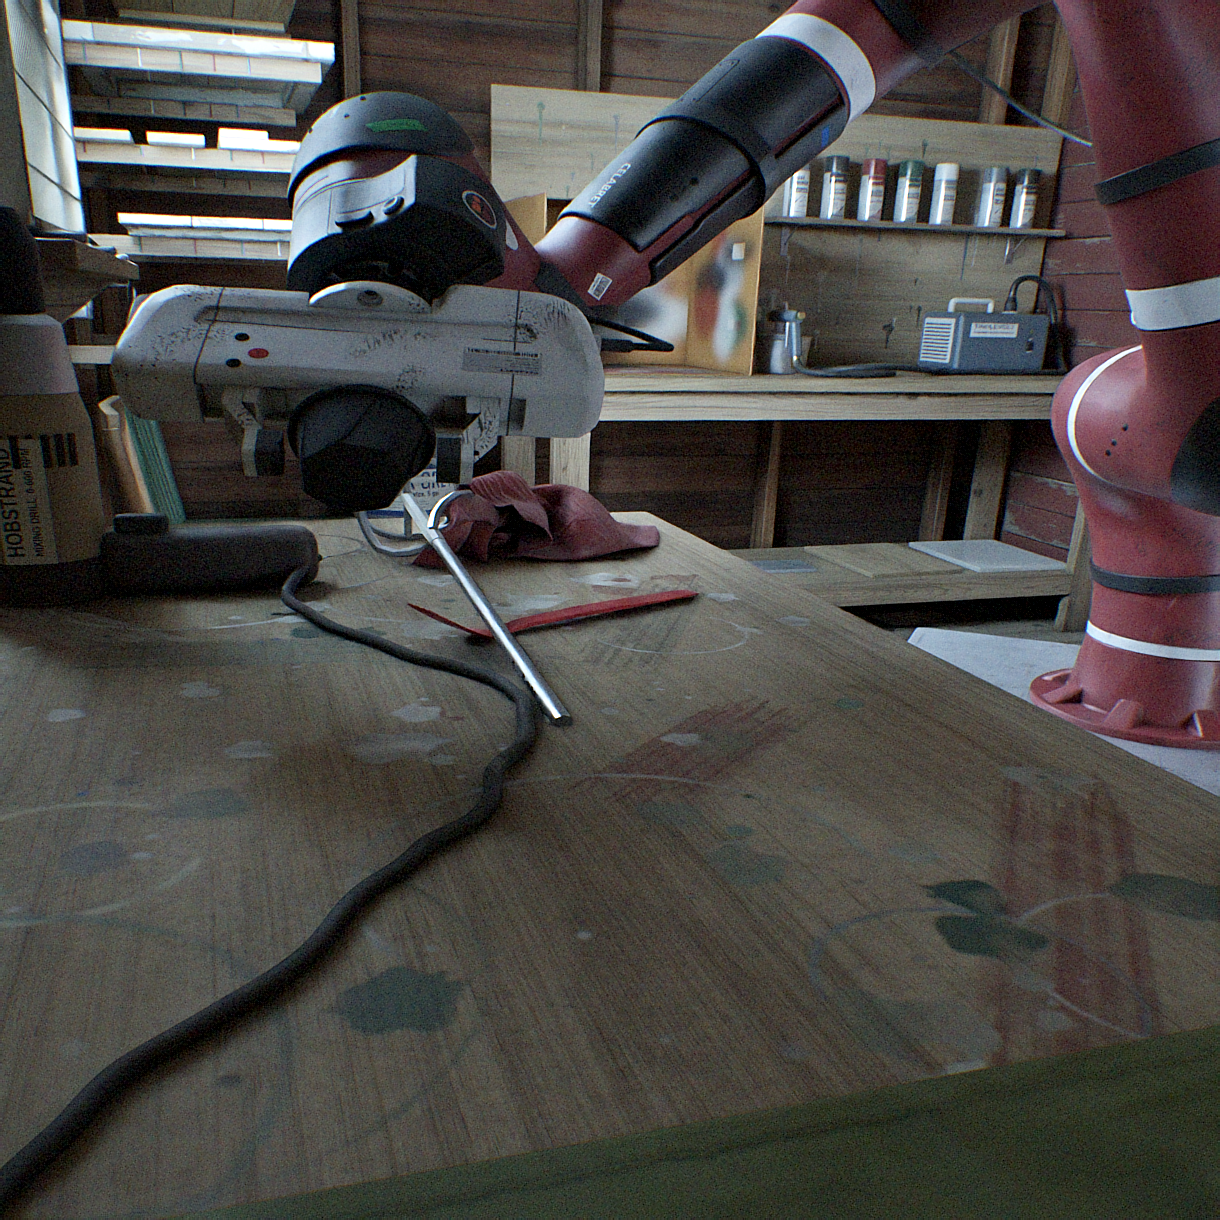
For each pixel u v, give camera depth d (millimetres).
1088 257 3556
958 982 329
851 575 3433
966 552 3726
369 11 3016
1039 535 3876
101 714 517
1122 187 693
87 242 975
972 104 3569
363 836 407
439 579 778
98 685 554
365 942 341
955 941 350
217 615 679
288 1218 237
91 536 690
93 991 314
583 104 3154
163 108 2563
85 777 450
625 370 3094
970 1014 314
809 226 3454
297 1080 280
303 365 500
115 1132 262
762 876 387
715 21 3268
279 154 2124
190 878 375
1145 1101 280
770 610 724
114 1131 262
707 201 734
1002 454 3911
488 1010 310
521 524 920
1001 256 3676
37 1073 280
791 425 3793
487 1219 238
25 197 905
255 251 2172
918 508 4050
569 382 516
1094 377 886
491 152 3132
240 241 2158
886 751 499
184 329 507
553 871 386
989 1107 276
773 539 3930
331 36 3012
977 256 3652
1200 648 973
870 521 4024
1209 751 964
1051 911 369
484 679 570
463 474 492
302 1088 278
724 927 355
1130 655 999
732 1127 267
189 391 498
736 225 3063
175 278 3115
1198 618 965
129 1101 272
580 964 333
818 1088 283
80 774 453
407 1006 310
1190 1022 313
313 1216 238
